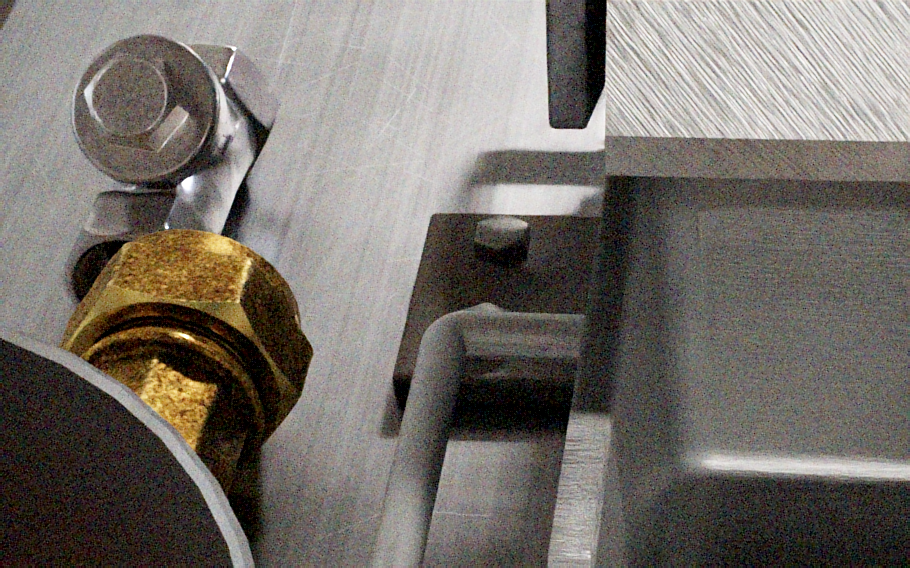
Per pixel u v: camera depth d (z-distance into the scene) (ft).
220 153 1.689
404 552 1.203
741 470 1.486
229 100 1.743
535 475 1.519
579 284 1.634
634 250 1.257
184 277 1.466
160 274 1.468
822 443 1.472
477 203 1.764
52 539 0.878
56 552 0.882
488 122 1.850
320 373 1.618
